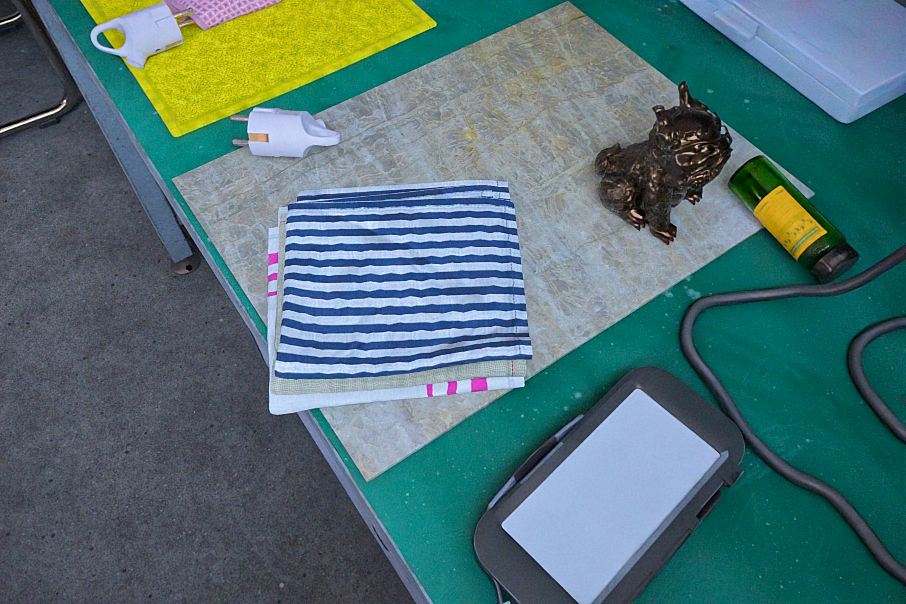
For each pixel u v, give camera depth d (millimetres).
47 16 1041
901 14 642
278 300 506
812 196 574
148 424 1350
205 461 1310
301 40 677
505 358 466
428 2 714
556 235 550
